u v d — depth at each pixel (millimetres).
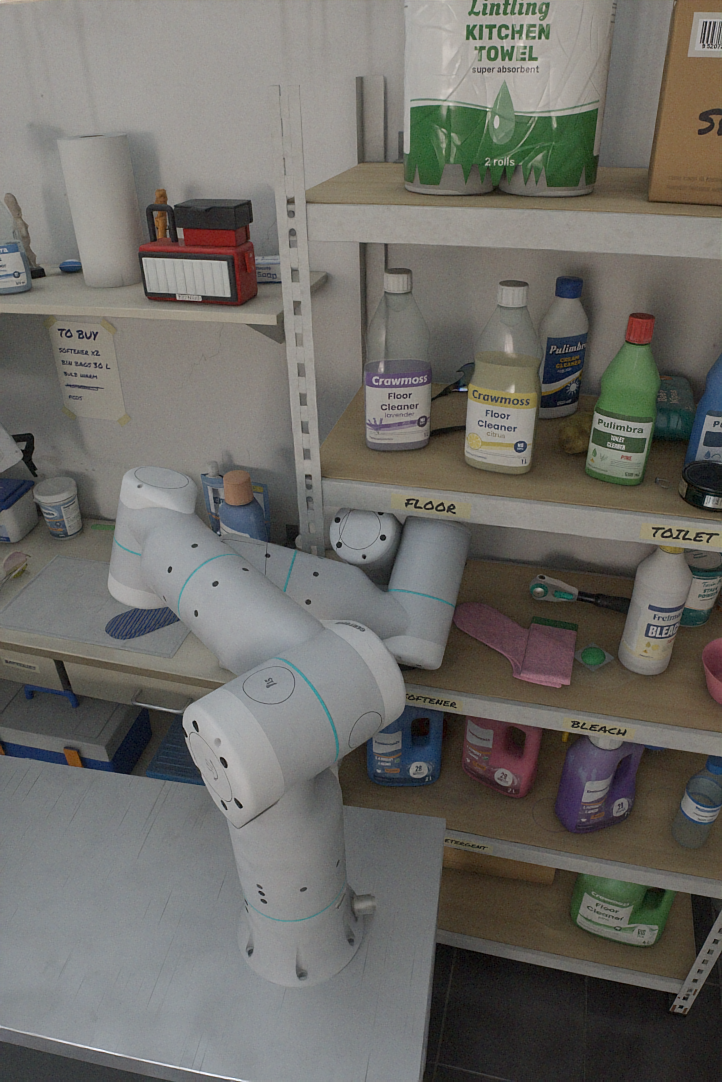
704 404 966
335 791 773
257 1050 801
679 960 1535
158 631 1388
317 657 715
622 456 980
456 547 1044
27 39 1193
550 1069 1482
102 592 1492
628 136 1061
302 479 1041
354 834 1033
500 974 1651
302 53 1109
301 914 801
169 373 1482
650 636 1174
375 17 1058
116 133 1186
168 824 1051
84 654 1340
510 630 1313
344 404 1422
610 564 1465
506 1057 1505
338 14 1068
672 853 1348
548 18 740
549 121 792
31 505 1680
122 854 1011
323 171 1198
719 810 1300
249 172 1228
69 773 1129
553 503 973
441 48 772
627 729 1144
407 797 1473
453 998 1611
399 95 1109
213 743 647
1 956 891
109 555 1604
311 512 1068
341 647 727
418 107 818
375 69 1097
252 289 1144
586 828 1377
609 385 945
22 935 914
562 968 1566
